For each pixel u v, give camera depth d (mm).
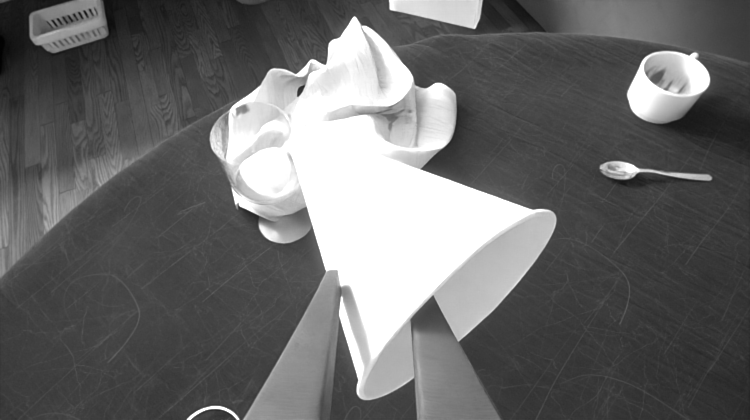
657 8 1222
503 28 1910
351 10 2021
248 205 562
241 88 1808
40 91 1862
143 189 630
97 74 1895
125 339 528
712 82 679
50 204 1570
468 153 638
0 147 1717
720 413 457
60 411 490
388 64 662
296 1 2074
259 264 568
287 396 118
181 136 672
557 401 471
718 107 658
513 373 487
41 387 504
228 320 533
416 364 126
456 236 144
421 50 738
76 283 566
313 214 194
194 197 624
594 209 583
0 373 514
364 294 153
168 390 496
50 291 561
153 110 1772
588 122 656
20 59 1972
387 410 475
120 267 575
